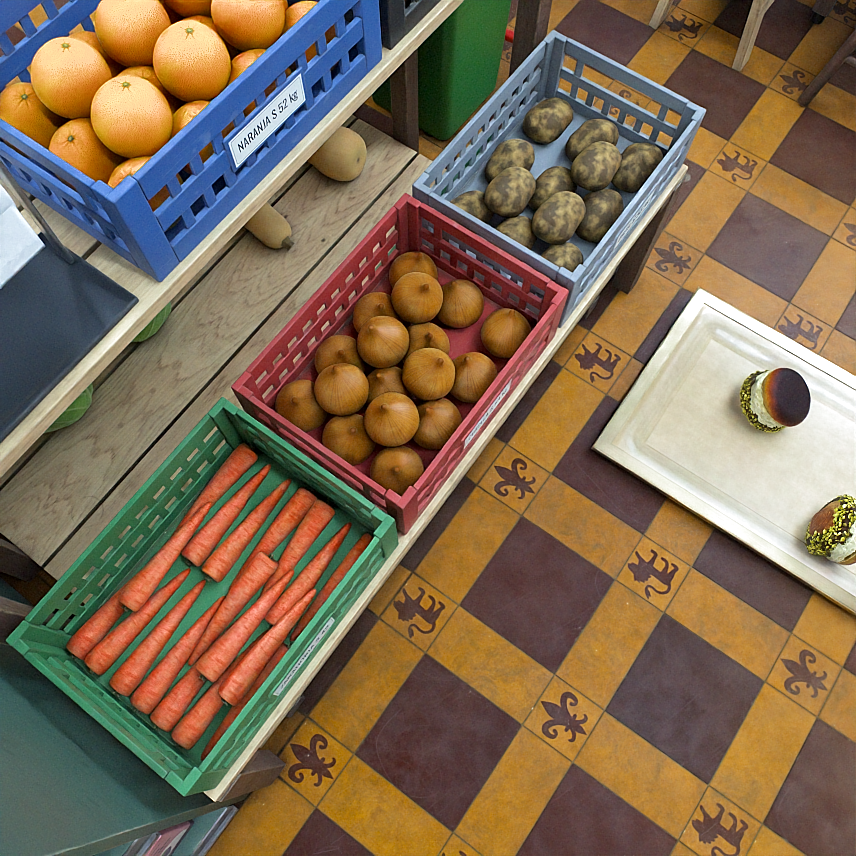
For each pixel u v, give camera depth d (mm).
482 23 1517
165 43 748
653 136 1254
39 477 1382
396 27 884
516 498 1435
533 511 1425
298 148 851
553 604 1365
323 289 1040
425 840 1229
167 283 788
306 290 1524
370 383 1064
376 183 1618
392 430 1005
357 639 1342
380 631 1347
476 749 1279
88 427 1417
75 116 774
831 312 1580
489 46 1613
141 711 939
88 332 759
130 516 943
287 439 1032
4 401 732
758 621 1356
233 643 950
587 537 1409
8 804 607
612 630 1349
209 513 1056
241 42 800
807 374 1505
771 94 1789
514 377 1068
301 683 982
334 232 1573
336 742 1281
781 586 1378
